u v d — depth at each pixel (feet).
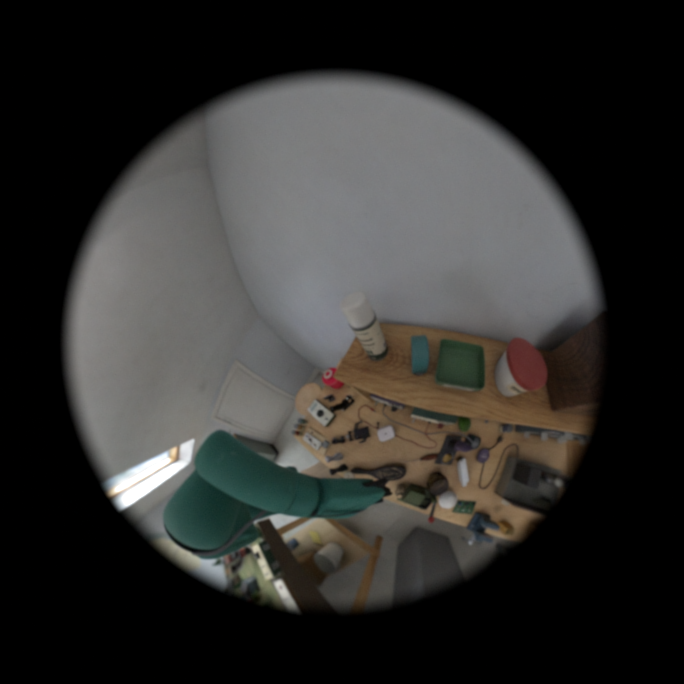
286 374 5.218
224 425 2.794
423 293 0.715
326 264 0.985
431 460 0.632
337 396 2.150
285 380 5.201
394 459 0.960
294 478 0.214
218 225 0.555
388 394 0.758
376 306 1.130
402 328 1.022
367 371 0.962
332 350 2.825
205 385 2.136
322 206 0.455
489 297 0.267
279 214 0.562
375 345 0.838
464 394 0.403
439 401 0.511
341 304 0.708
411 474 0.636
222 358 2.856
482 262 0.181
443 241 0.302
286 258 1.100
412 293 0.783
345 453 1.356
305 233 0.736
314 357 4.466
